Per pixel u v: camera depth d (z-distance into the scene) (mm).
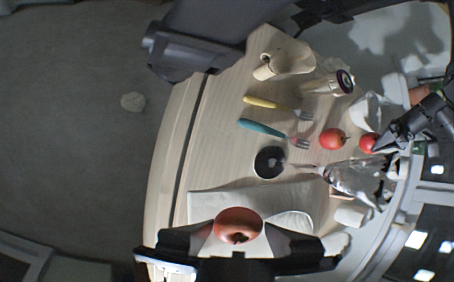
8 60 385
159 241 117
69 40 598
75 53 639
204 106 244
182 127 256
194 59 118
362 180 129
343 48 726
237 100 267
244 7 60
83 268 480
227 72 258
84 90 701
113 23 710
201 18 71
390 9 391
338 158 405
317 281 475
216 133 253
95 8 619
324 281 448
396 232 392
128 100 757
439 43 238
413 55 375
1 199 388
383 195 139
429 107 167
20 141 515
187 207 233
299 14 311
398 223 368
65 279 316
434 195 308
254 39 282
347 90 228
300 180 336
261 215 269
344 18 256
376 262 381
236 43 98
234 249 244
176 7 62
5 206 397
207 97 245
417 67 423
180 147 256
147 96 865
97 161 750
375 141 287
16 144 499
